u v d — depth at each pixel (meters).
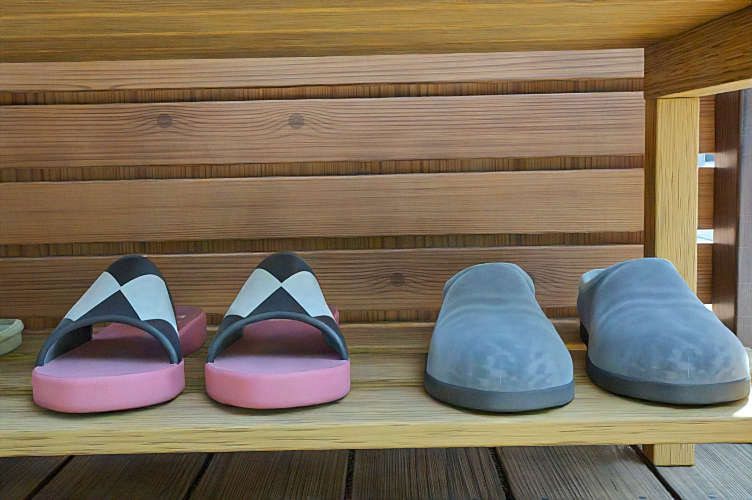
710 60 0.702
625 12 0.644
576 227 0.991
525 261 0.995
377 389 0.653
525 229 0.992
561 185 0.986
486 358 0.580
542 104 0.977
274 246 1.021
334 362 0.636
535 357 0.581
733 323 0.934
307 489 0.841
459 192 0.988
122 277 0.697
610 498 0.804
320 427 0.575
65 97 1.006
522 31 0.734
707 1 0.607
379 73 0.975
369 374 0.697
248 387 0.588
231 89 1.003
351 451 0.967
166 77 0.978
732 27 0.657
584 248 0.993
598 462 0.895
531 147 0.982
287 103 0.980
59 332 0.643
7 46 0.763
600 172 0.984
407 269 0.998
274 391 0.586
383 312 1.028
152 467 0.910
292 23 0.658
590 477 0.855
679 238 0.856
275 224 0.994
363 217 0.992
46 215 0.995
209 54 0.852
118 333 0.751
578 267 0.996
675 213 0.854
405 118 0.980
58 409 0.593
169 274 1.001
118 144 0.986
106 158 0.988
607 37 0.804
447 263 0.996
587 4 0.607
